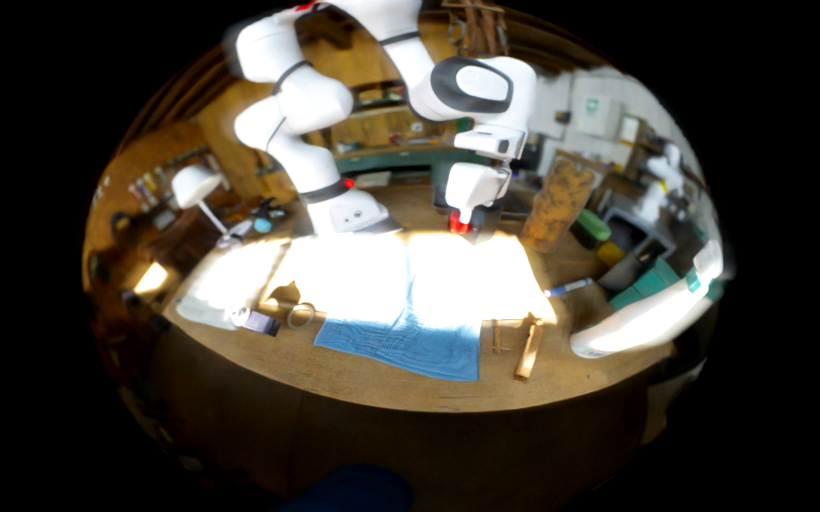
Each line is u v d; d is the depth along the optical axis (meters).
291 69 0.116
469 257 0.321
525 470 0.322
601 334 0.134
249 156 1.662
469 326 0.226
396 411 0.682
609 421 0.331
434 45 0.629
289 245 0.441
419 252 0.355
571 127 1.366
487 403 0.159
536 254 0.326
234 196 2.134
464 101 0.133
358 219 0.434
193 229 0.501
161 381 0.557
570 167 0.217
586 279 0.245
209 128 1.112
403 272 0.322
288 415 0.647
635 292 0.157
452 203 0.245
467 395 0.171
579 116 1.004
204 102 0.708
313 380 0.198
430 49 0.678
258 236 0.517
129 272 0.615
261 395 0.718
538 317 0.231
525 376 0.162
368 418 0.659
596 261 0.289
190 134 0.942
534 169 2.686
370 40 0.587
